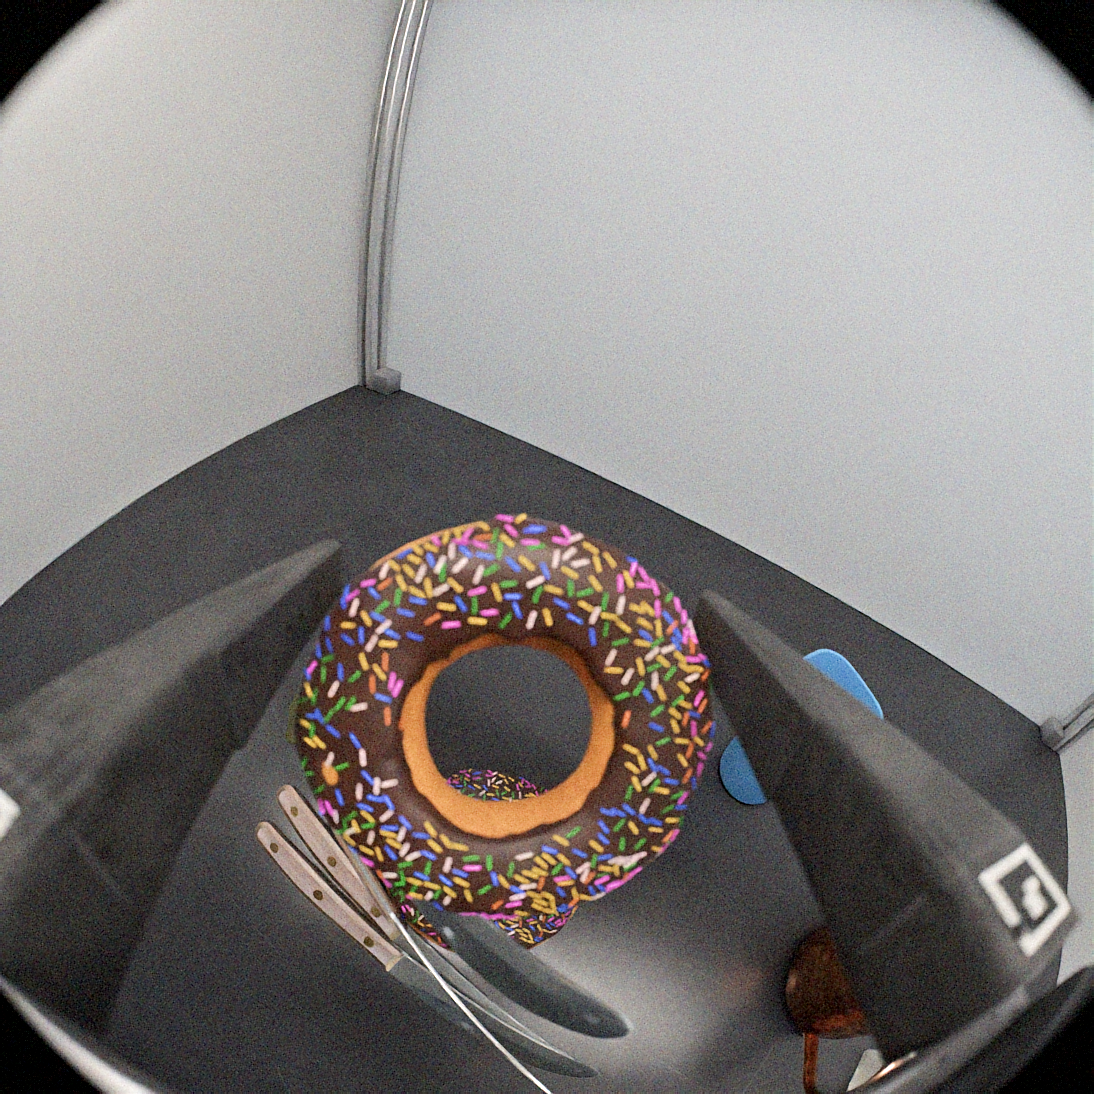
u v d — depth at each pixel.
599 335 0.417
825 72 0.169
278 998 0.122
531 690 0.301
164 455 0.364
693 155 0.275
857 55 0.142
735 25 0.173
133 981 0.086
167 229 0.240
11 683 0.172
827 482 0.376
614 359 0.424
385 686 0.094
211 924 0.140
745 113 0.230
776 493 0.410
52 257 0.150
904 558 0.364
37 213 0.110
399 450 0.478
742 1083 0.108
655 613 0.104
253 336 0.399
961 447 0.284
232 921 0.146
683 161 0.283
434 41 0.274
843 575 0.411
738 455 0.412
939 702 0.338
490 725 0.277
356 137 0.342
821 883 0.052
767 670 0.085
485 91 0.304
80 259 0.177
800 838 0.062
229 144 0.233
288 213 0.344
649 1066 0.125
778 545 0.436
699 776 0.102
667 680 0.103
